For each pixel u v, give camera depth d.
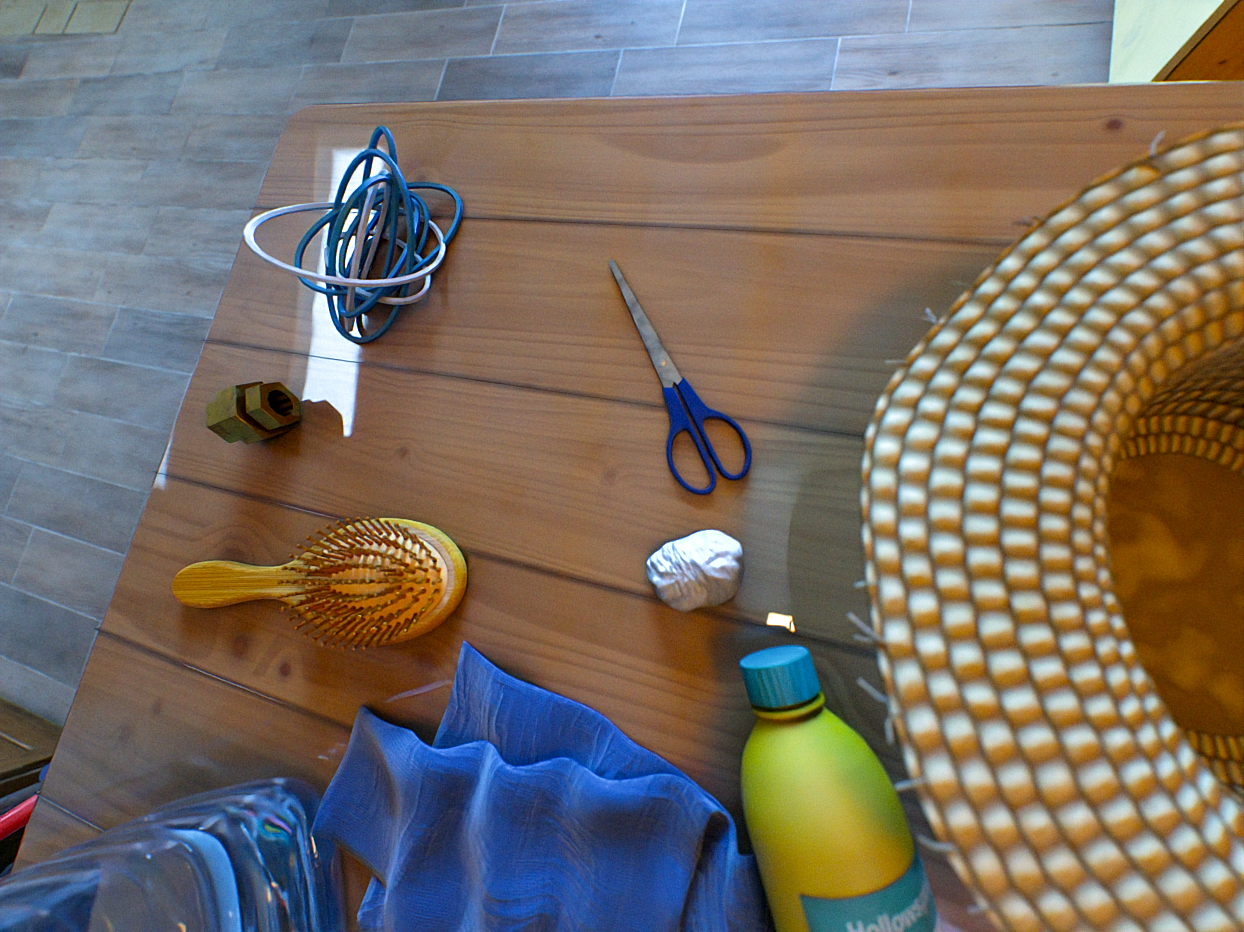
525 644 0.279
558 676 0.271
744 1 1.256
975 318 0.180
